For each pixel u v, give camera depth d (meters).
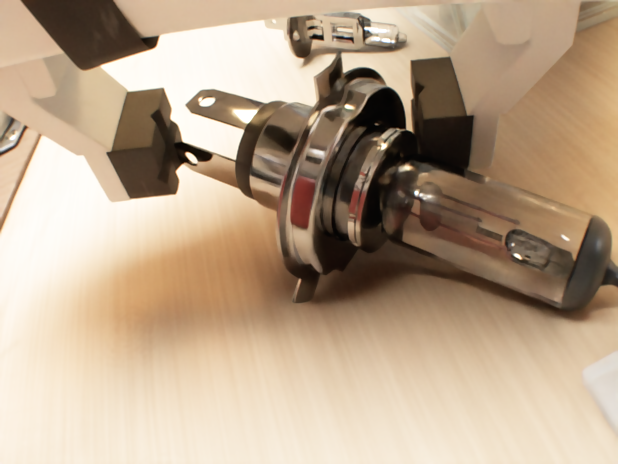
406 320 0.115
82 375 0.135
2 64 0.086
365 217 0.108
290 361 0.118
